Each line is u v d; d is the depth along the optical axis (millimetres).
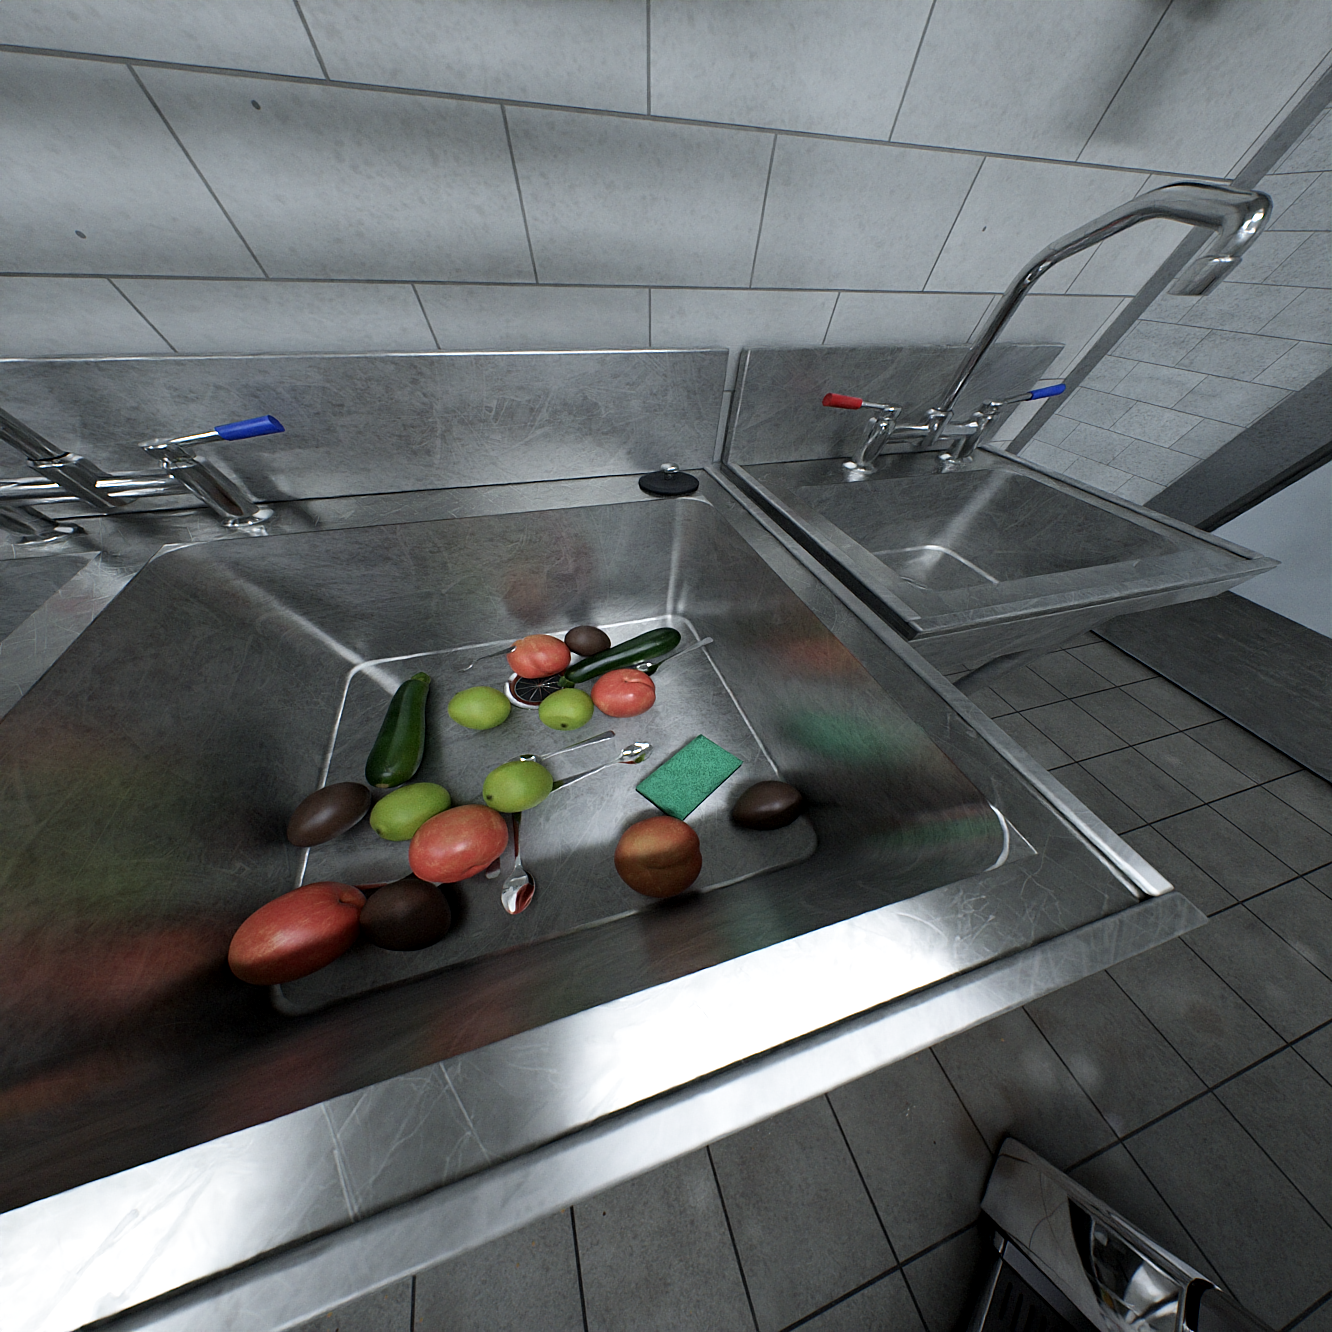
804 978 163
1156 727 1132
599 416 431
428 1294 495
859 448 513
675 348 395
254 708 401
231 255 285
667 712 533
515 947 352
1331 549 923
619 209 313
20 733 240
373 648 556
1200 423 1118
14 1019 205
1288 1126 614
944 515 620
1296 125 372
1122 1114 617
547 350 369
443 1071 142
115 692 293
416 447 413
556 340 377
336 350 344
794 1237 532
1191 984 731
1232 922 802
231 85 231
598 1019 153
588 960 239
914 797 273
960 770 231
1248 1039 682
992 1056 657
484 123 264
